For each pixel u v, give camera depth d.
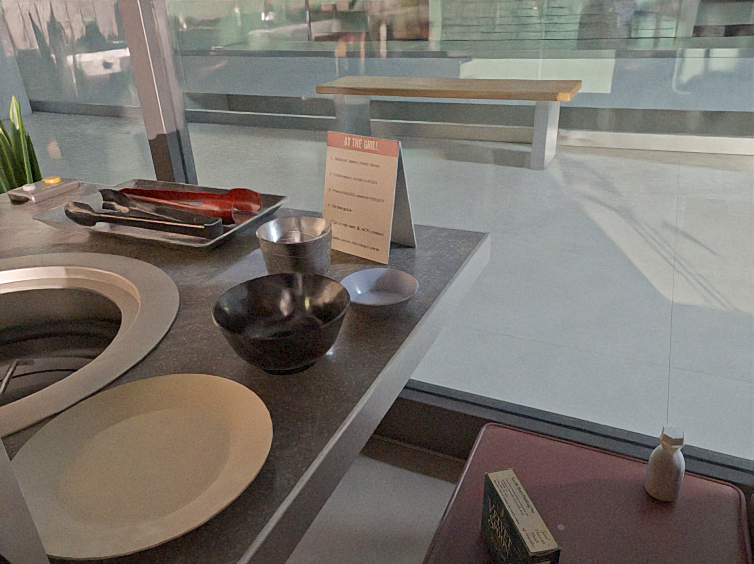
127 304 0.659
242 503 0.381
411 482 1.379
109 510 0.372
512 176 3.464
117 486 0.389
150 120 1.406
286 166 3.863
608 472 0.784
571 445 0.836
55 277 0.729
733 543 0.684
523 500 0.632
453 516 0.730
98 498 0.381
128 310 0.646
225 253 0.742
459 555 0.679
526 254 2.483
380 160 0.672
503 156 3.859
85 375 0.511
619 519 0.715
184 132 1.459
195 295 0.643
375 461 1.444
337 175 0.715
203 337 0.564
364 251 0.709
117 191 0.865
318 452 0.419
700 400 1.602
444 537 0.703
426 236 0.765
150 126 1.414
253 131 4.848
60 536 0.349
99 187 1.018
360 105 4.114
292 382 0.494
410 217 0.709
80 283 0.712
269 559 0.365
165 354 0.541
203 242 0.764
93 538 0.348
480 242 0.739
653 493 0.740
